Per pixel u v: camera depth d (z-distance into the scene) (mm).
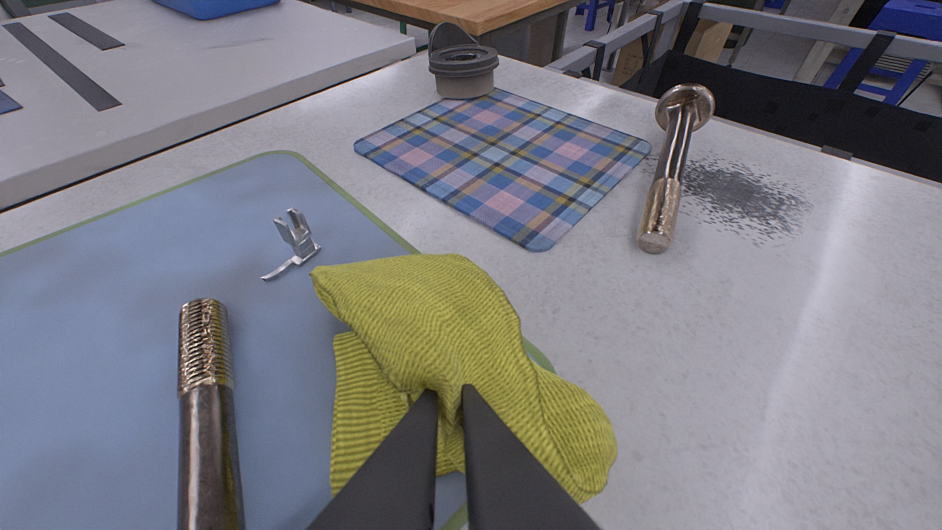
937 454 147
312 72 404
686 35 684
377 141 300
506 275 210
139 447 147
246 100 368
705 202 253
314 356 173
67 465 143
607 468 121
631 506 136
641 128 320
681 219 241
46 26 512
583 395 140
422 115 329
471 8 565
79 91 372
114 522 131
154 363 171
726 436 152
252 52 444
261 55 437
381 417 145
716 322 189
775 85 642
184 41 470
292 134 315
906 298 199
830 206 250
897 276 209
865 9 2352
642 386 166
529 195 253
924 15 1599
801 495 138
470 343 136
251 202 250
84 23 516
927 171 581
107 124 328
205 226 234
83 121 332
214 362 152
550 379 147
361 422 144
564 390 142
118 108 348
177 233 230
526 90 372
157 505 134
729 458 147
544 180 264
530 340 182
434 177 267
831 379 168
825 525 132
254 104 375
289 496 136
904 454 147
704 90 280
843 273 210
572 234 232
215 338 161
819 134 638
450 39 360
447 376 112
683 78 725
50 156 294
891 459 146
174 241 225
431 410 107
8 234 234
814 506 136
